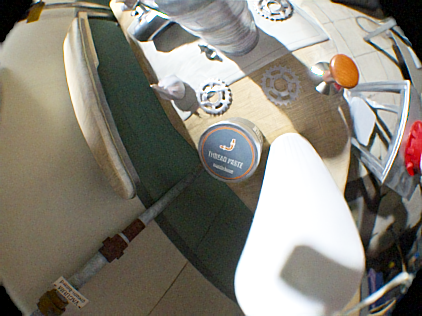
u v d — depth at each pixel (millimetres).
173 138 519
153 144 438
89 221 226
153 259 307
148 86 491
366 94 540
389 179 209
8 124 84
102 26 333
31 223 113
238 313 437
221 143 214
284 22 139
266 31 163
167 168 454
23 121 125
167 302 269
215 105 260
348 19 288
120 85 386
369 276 595
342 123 170
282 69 183
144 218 278
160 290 276
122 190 217
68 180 214
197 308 321
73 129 244
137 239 299
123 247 215
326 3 313
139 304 215
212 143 220
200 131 304
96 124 184
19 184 109
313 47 141
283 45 163
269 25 154
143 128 424
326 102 173
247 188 310
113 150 202
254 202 316
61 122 218
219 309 379
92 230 224
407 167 137
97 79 188
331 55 130
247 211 801
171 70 269
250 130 198
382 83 203
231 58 212
